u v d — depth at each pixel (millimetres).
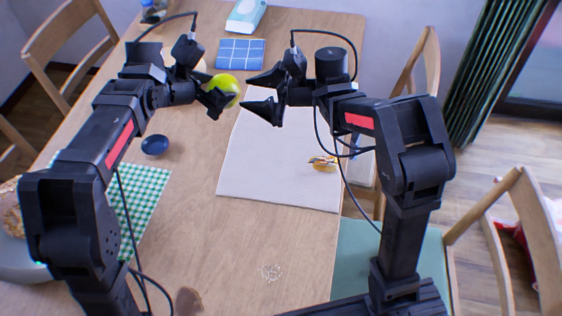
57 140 1142
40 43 1320
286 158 1086
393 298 726
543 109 2043
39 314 854
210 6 1524
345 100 735
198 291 877
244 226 969
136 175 1063
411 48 1832
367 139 1468
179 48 738
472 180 1885
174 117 1186
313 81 831
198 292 876
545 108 2036
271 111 809
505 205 1802
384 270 699
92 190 455
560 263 816
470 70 1688
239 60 1318
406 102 557
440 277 1159
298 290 875
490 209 1791
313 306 823
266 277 893
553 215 1560
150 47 686
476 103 1783
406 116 562
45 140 2079
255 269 905
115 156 551
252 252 929
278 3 1792
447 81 1929
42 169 981
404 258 658
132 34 1429
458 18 1682
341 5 1741
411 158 538
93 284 524
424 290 838
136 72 676
